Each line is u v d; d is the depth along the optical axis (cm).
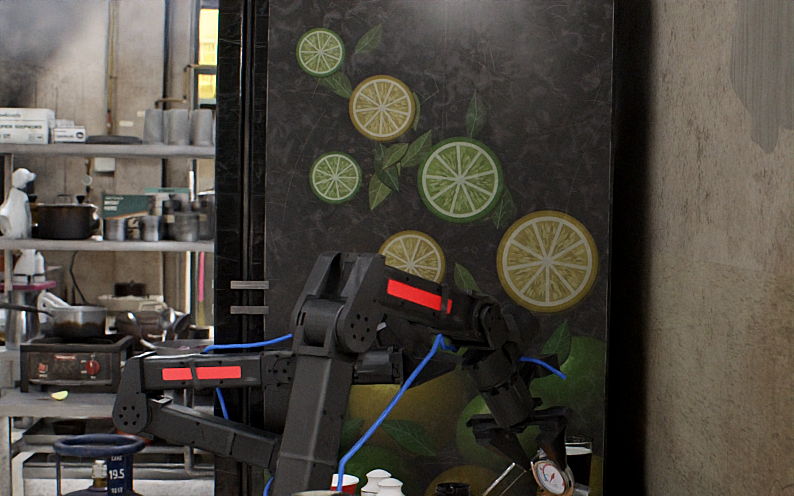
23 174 705.6
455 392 238.5
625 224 273.2
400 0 232.4
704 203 212.9
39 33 853.1
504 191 237.4
